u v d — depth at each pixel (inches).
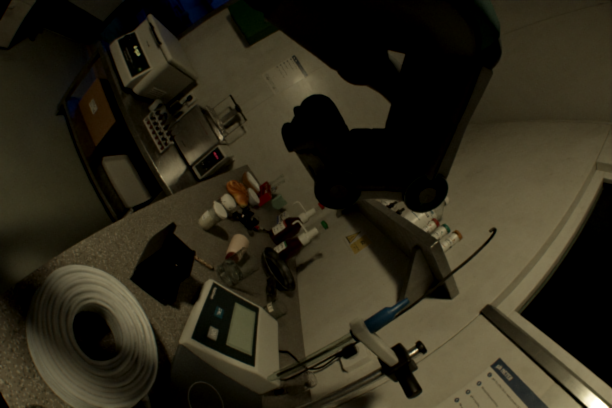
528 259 20.05
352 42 2.42
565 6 17.37
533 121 43.26
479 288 21.76
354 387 9.92
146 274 10.42
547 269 18.55
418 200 2.86
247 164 62.56
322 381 21.94
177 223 17.90
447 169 2.66
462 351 16.96
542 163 30.34
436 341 19.62
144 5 77.62
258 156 62.81
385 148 3.17
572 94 28.82
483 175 39.56
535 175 29.52
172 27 92.28
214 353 10.94
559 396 7.68
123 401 3.56
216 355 10.94
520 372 11.69
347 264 41.63
